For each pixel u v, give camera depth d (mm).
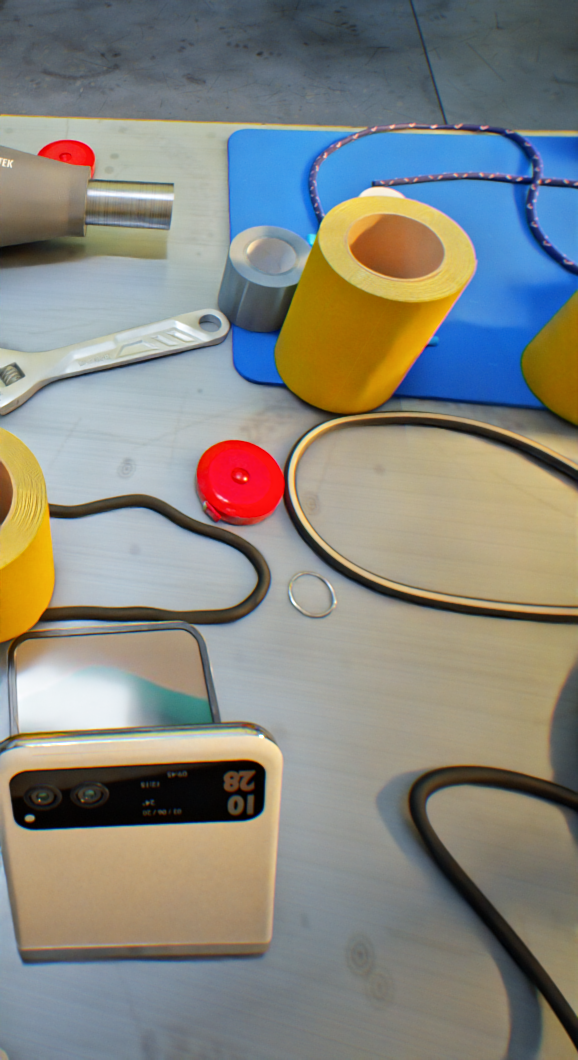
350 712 362
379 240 418
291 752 355
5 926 326
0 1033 306
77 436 470
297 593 399
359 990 305
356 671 373
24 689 373
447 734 354
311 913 319
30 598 361
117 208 524
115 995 310
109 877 285
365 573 394
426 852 328
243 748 255
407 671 371
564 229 529
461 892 320
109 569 417
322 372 434
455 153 587
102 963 316
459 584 394
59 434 473
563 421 445
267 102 2051
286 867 329
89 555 423
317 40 2205
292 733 359
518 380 459
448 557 403
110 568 417
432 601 384
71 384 495
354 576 396
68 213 523
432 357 475
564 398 433
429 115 1952
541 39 2098
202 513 431
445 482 429
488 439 442
